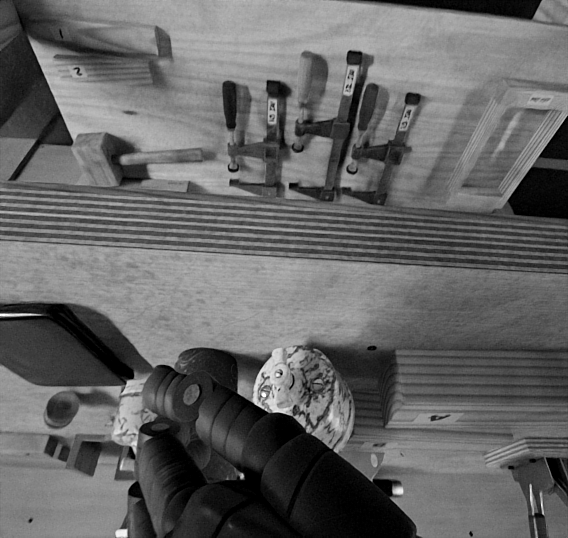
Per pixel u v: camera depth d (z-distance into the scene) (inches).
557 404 9.34
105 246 7.05
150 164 35.86
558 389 9.53
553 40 26.41
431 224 8.09
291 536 2.97
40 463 21.90
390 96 30.07
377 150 33.27
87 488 24.90
